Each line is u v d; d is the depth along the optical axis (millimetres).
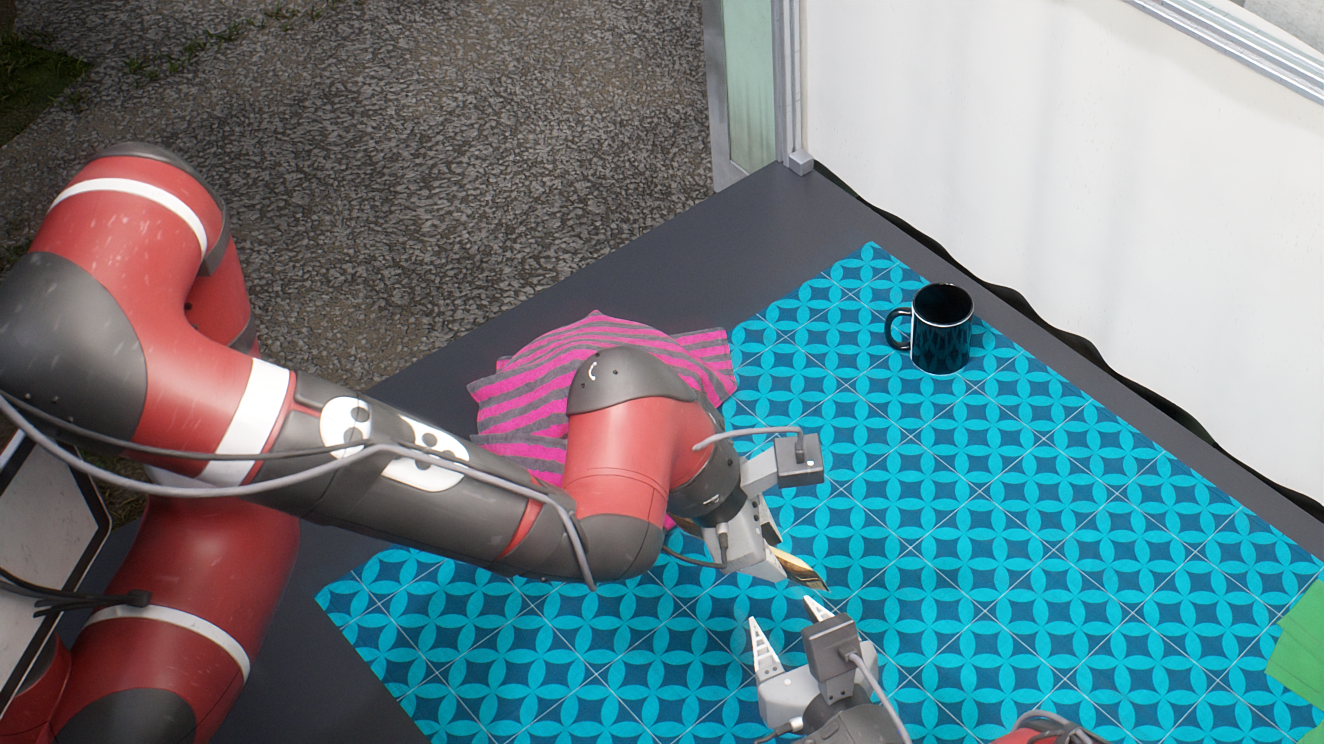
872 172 2233
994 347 2049
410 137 3453
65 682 1177
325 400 1032
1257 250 1737
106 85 3548
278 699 1593
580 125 3520
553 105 3575
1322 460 1831
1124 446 1924
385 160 3385
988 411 1959
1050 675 1661
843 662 1249
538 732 1578
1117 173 1870
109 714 1158
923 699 1631
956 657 1673
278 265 3105
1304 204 1649
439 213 3255
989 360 2030
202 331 1160
